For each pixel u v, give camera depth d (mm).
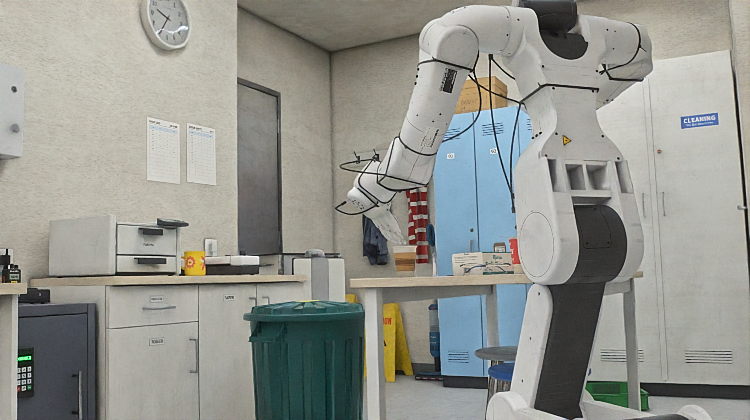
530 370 1430
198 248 3482
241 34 4779
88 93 2956
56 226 2645
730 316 3775
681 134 3970
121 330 2463
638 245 1333
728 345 3769
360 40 5528
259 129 4887
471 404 3933
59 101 2824
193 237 3457
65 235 2615
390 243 5390
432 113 1403
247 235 4689
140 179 3181
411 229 5170
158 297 2627
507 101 5020
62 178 2813
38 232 2698
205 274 3181
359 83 5635
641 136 4077
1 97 2504
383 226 1972
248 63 4826
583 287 1368
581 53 1443
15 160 2632
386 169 1486
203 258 2868
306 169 5362
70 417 2283
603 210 1353
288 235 5095
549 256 1305
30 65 2715
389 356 4958
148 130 3242
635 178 4076
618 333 4056
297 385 2533
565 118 1381
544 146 1350
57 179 2792
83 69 2940
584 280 1344
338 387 2572
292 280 3359
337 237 5624
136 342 2518
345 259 5573
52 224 2658
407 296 2191
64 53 2860
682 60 3995
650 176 4031
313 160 5457
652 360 3953
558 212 1297
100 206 2971
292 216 5156
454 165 4638
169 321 2669
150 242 2657
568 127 1378
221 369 2904
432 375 4908
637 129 4091
